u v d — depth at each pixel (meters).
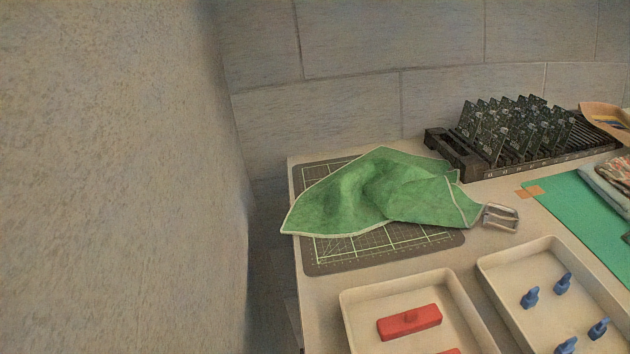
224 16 0.534
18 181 0.095
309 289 0.361
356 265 0.384
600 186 0.418
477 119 0.577
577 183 0.463
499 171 0.514
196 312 0.263
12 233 0.087
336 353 0.283
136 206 0.199
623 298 0.256
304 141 0.675
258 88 0.608
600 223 0.369
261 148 0.668
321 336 0.302
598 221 0.373
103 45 0.172
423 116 0.686
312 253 0.411
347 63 0.610
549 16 0.605
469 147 0.578
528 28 0.615
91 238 0.142
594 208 0.399
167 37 0.293
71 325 0.108
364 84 0.635
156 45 0.264
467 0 0.574
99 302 0.135
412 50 0.613
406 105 0.668
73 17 0.137
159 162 0.249
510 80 0.671
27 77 0.103
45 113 0.116
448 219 0.408
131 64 0.212
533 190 0.467
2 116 0.087
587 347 0.222
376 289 0.328
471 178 0.512
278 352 0.624
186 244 0.278
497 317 0.287
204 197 0.359
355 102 0.650
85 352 0.111
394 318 0.293
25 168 0.100
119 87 0.193
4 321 0.071
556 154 0.525
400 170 0.470
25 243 0.093
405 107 0.670
